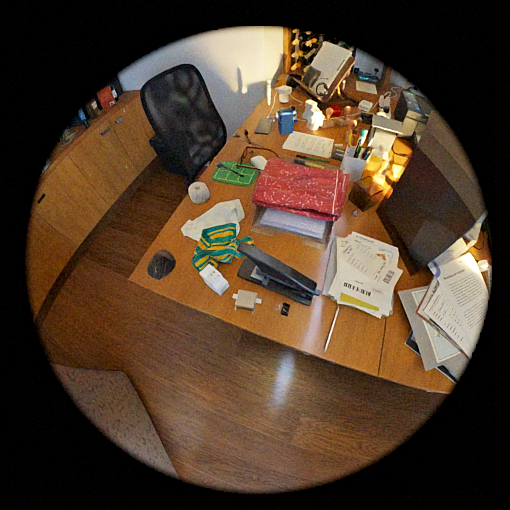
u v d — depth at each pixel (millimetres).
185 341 1225
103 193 1524
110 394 851
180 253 656
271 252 643
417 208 522
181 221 719
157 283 609
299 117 1027
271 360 1157
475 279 515
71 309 1343
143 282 613
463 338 445
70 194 1265
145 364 1165
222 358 1172
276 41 1105
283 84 1262
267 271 525
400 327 515
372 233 660
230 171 828
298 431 978
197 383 1111
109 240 1621
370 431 946
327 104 1099
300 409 1029
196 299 580
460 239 434
